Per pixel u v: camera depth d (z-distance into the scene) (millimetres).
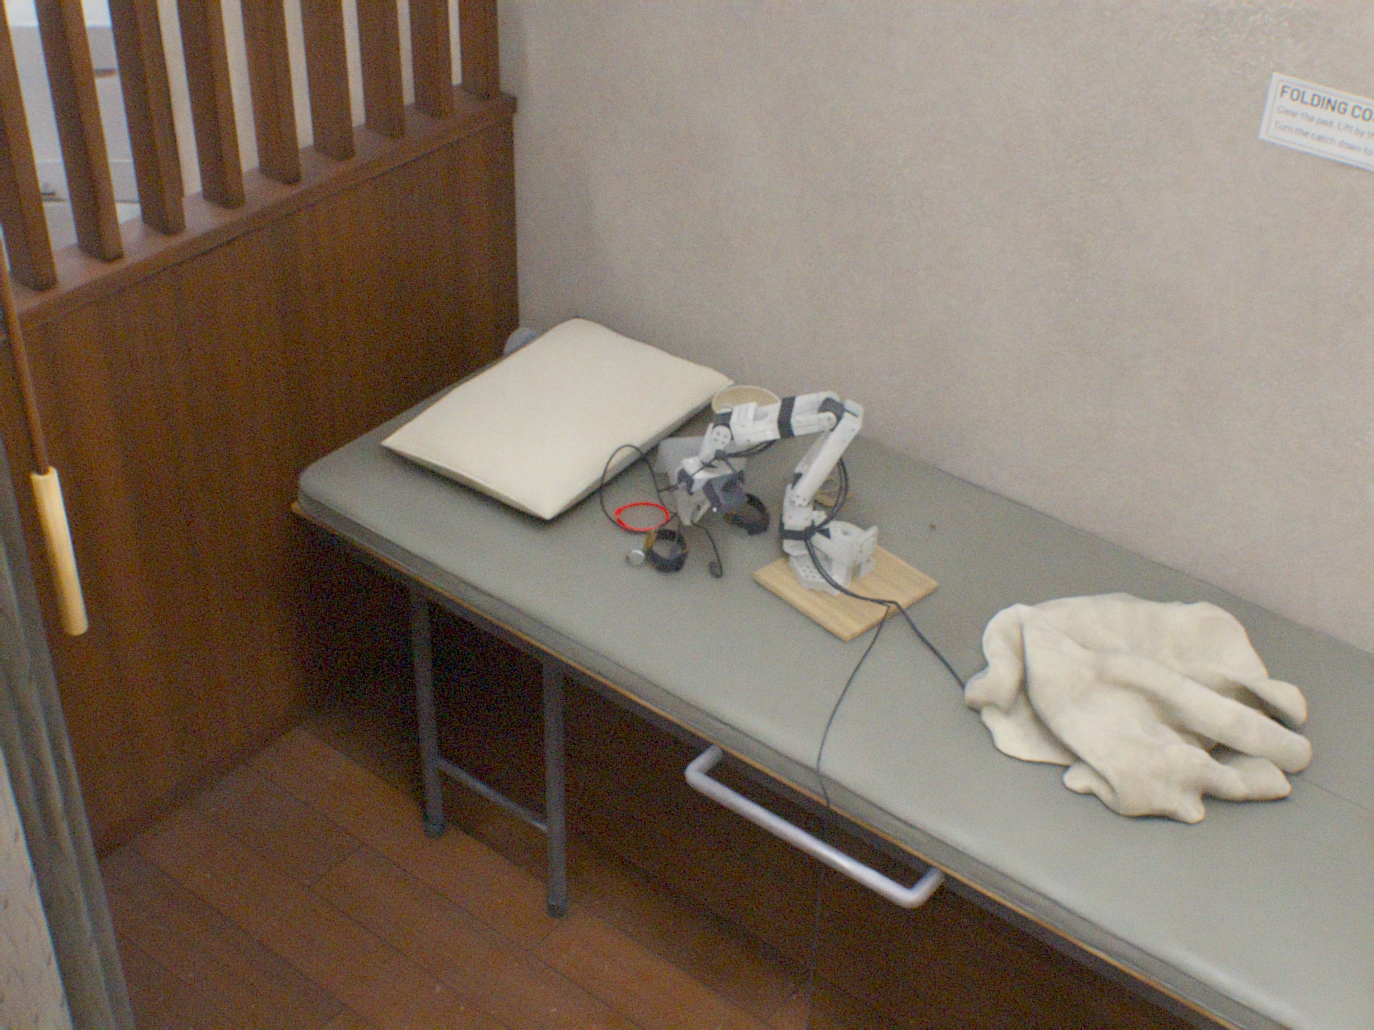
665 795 3006
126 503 2606
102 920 1945
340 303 2800
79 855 1902
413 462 2616
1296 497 2364
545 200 2999
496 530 2490
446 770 2807
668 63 2703
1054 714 2105
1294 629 2363
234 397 2696
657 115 2763
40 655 1733
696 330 2914
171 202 2483
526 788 3010
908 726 2188
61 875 1898
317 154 2730
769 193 2693
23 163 2275
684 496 2371
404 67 3070
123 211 3858
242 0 2514
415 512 2521
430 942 2739
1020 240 2454
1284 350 2282
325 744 3083
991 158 2426
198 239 2513
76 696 2671
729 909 2808
